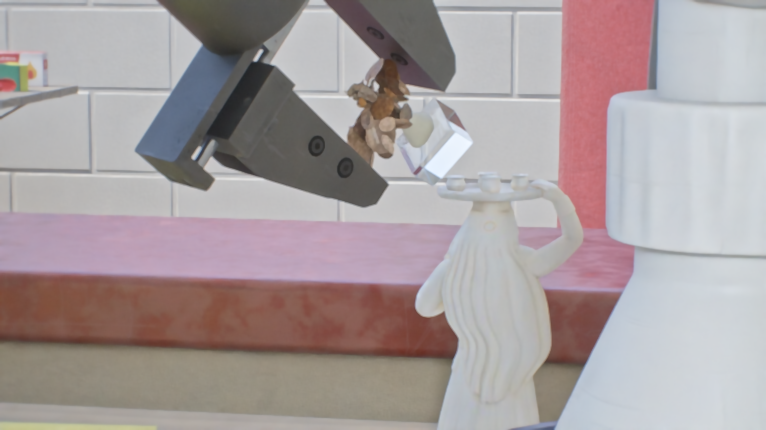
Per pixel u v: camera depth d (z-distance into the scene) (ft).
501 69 14.118
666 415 0.842
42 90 13.362
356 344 2.839
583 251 3.128
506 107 14.147
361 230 3.361
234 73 2.298
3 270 2.937
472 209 1.938
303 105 2.382
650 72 1.011
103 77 14.684
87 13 14.640
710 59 0.849
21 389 2.988
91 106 14.739
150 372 2.945
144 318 2.894
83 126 14.761
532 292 1.928
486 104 14.171
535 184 1.916
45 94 13.337
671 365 0.849
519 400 1.935
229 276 2.878
